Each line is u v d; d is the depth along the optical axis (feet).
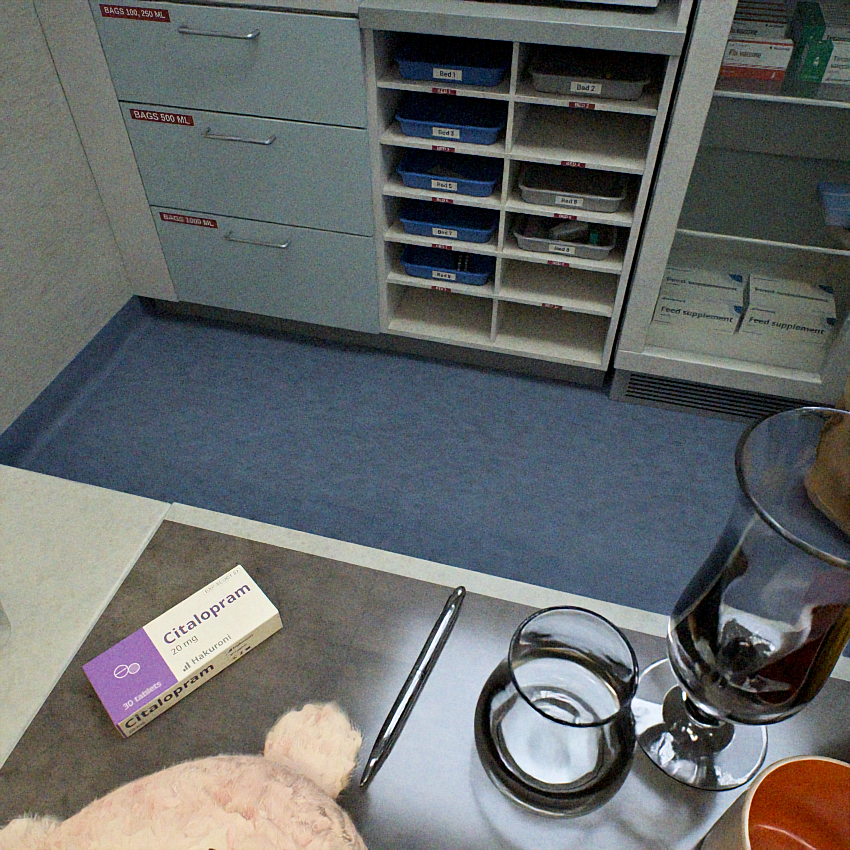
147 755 1.323
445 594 1.556
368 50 4.748
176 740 1.342
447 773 1.299
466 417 6.126
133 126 5.554
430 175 5.345
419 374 6.514
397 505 5.469
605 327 6.355
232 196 5.756
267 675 1.430
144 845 0.897
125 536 1.672
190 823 0.916
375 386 6.404
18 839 1.092
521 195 5.397
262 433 6.005
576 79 4.596
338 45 4.712
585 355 6.090
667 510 5.424
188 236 6.161
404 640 1.481
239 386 6.413
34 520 1.706
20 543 1.660
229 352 6.743
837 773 1.074
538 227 5.811
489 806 1.260
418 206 6.046
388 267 6.024
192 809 0.938
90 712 1.380
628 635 1.487
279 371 6.551
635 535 5.265
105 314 6.483
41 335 5.767
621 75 4.936
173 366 6.607
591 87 4.632
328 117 5.076
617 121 5.374
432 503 5.481
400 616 1.519
